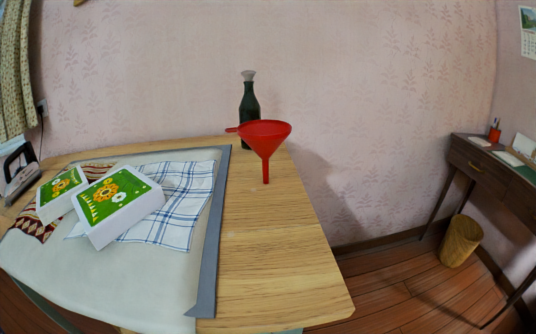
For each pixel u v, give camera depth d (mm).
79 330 464
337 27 602
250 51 609
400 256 1098
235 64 622
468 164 766
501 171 564
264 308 202
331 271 248
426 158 935
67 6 322
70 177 340
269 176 460
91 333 509
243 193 403
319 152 822
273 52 622
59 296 136
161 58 563
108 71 530
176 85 618
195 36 553
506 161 559
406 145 874
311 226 324
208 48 581
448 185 952
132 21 470
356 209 1007
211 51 587
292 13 564
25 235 189
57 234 230
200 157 526
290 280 237
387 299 856
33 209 263
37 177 414
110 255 229
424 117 818
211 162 493
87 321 557
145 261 234
